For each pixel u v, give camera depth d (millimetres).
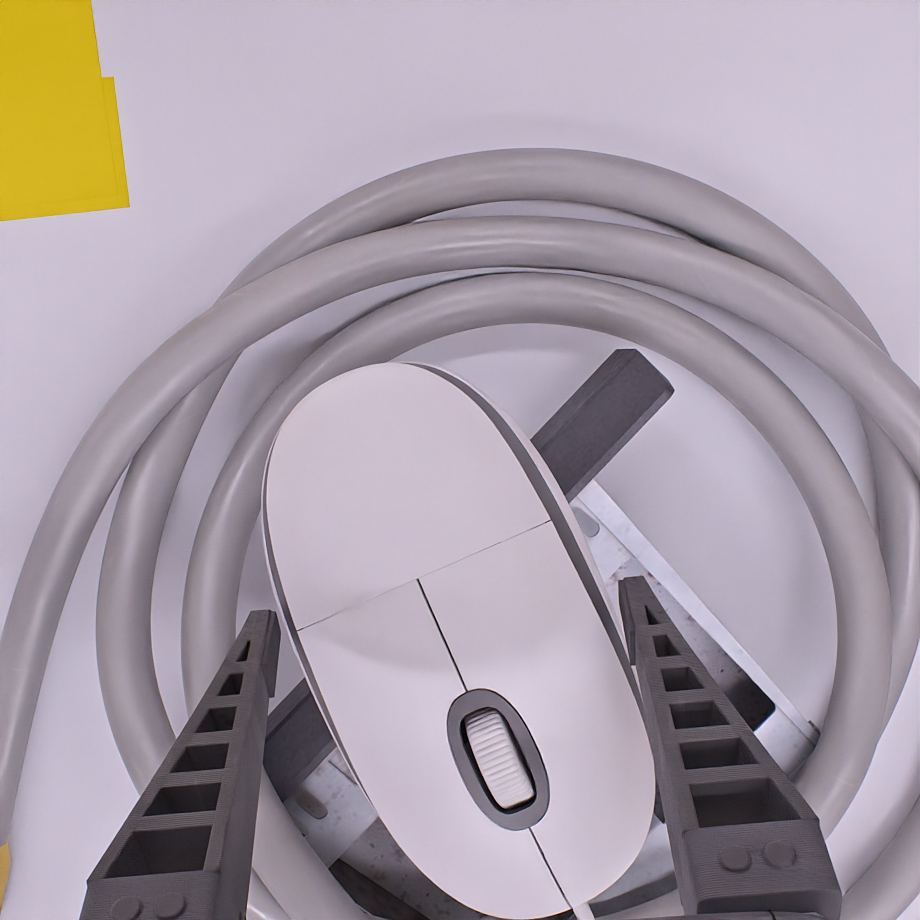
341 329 321
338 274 299
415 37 315
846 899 322
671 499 323
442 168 305
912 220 316
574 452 286
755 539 324
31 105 317
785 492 323
